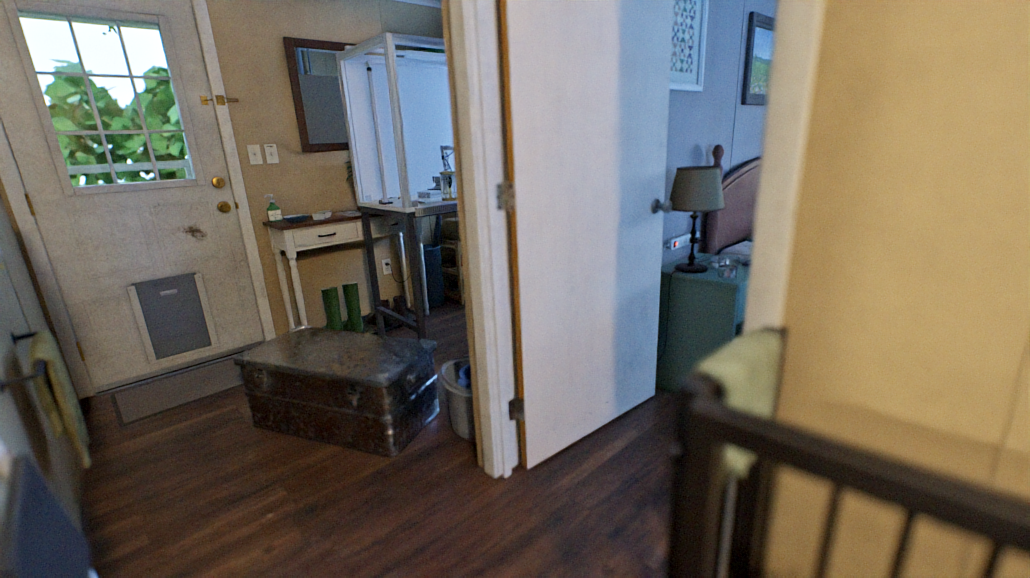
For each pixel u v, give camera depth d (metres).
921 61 0.672
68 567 0.801
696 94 2.238
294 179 3.045
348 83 2.710
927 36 0.661
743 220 2.711
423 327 2.709
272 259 3.048
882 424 0.812
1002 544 0.455
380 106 2.897
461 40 1.346
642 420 2.103
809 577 0.971
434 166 3.219
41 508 0.813
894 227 0.737
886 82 0.705
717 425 0.626
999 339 0.679
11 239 2.101
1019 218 0.637
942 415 0.748
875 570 0.875
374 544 1.513
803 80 0.767
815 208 0.810
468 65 1.356
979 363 0.701
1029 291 0.646
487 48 1.369
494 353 1.636
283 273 3.057
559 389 1.828
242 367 2.112
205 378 2.698
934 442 0.764
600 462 1.844
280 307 3.137
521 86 1.430
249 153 2.844
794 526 0.970
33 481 0.841
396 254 3.637
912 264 0.732
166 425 2.250
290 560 1.469
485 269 1.537
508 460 1.775
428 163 3.185
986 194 0.655
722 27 2.281
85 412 2.405
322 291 3.009
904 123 0.700
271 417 2.142
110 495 1.795
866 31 0.708
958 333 0.711
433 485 1.763
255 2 2.725
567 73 1.534
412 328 2.763
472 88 1.379
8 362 1.346
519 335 1.655
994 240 0.660
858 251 0.779
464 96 1.393
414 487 1.758
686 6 2.042
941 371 0.736
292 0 2.847
